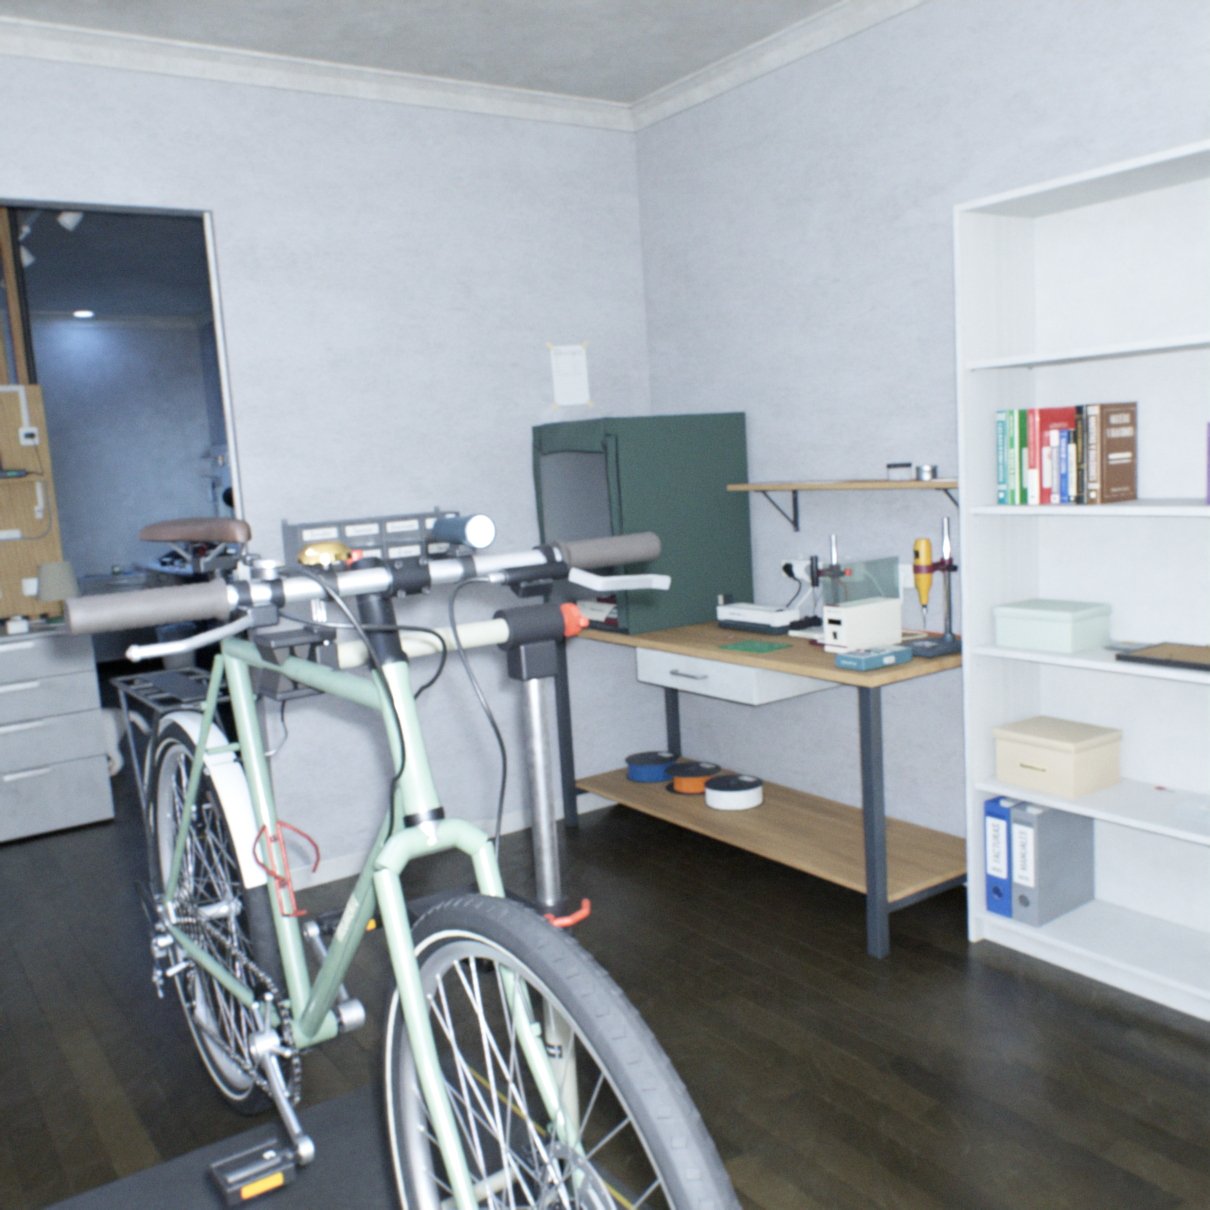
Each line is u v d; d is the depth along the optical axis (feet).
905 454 11.411
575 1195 3.438
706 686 11.305
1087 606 9.476
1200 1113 7.473
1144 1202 6.660
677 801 13.015
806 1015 9.070
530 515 13.818
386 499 12.767
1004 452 9.595
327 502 12.389
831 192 11.763
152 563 28.666
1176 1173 6.897
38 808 14.943
